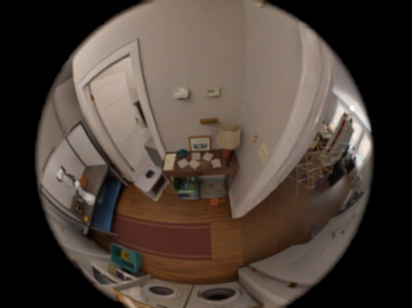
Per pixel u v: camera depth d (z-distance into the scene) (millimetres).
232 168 1120
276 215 1346
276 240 1050
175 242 1179
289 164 450
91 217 670
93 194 907
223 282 704
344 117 699
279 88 372
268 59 345
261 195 748
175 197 1697
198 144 1244
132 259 845
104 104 914
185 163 1188
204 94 844
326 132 2206
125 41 284
